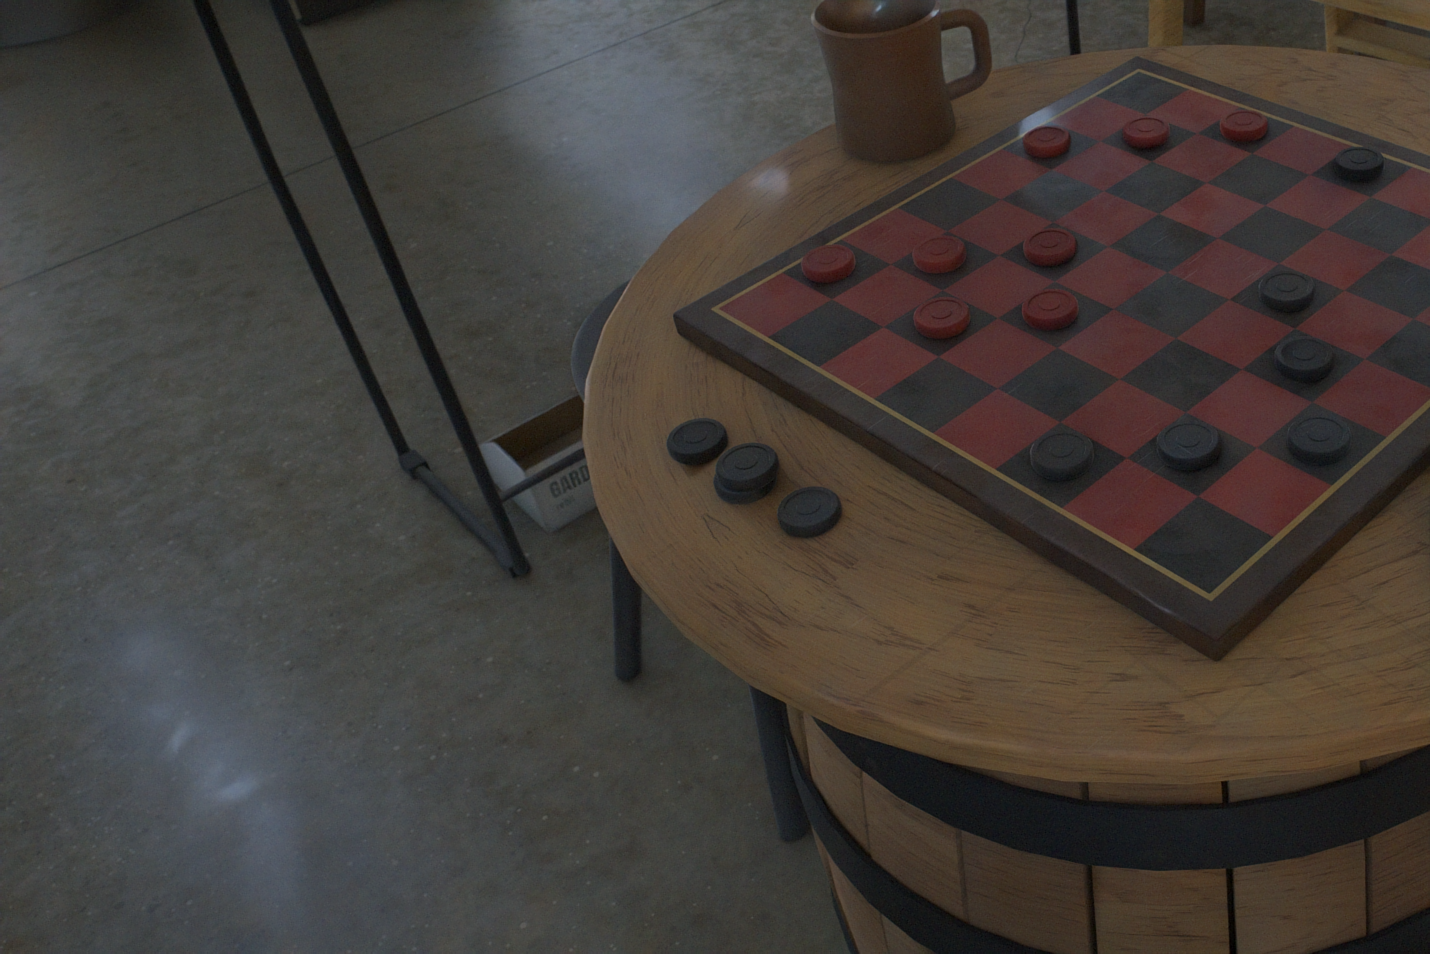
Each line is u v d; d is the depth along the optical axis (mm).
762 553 725
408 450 1943
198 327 2233
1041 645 668
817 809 926
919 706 645
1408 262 856
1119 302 842
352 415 2041
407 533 1847
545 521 1817
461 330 2184
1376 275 848
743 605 699
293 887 1456
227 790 1554
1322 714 629
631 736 1577
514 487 1706
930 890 860
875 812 860
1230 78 1080
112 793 1560
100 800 1554
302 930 1418
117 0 3187
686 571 719
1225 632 647
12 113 2843
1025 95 1078
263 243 2412
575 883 1440
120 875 1480
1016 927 834
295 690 1656
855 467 771
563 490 1816
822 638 679
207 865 1483
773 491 760
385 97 2799
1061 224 910
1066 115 1017
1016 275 870
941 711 642
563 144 2611
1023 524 708
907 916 881
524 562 1752
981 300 852
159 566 1828
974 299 853
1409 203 904
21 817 1543
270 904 1443
